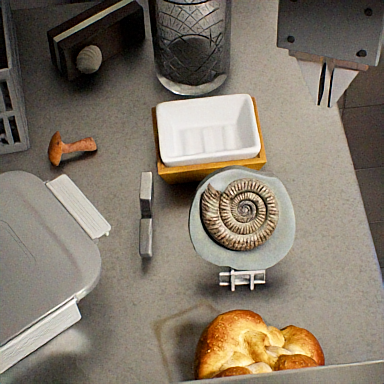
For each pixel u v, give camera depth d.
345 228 1.123
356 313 1.058
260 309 1.064
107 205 1.152
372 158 1.718
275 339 0.994
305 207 1.142
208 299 1.074
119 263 1.104
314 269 1.092
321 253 1.104
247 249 1.055
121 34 1.277
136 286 1.086
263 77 1.264
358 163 1.724
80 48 1.245
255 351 0.976
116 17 1.260
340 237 1.116
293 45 0.788
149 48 1.301
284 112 1.228
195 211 1.048
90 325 1.059
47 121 1.232
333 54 0.783
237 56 1.287
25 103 1.250
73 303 0.990
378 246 1.923
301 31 0.775
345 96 1.596
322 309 1.062
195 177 1.153
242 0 1.349
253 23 1.322
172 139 1.172
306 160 1.182
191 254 1.108
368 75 1.562
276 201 1.046
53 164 1.186
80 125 1.226
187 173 1.139
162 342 1.044
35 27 1.331
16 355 0.975
